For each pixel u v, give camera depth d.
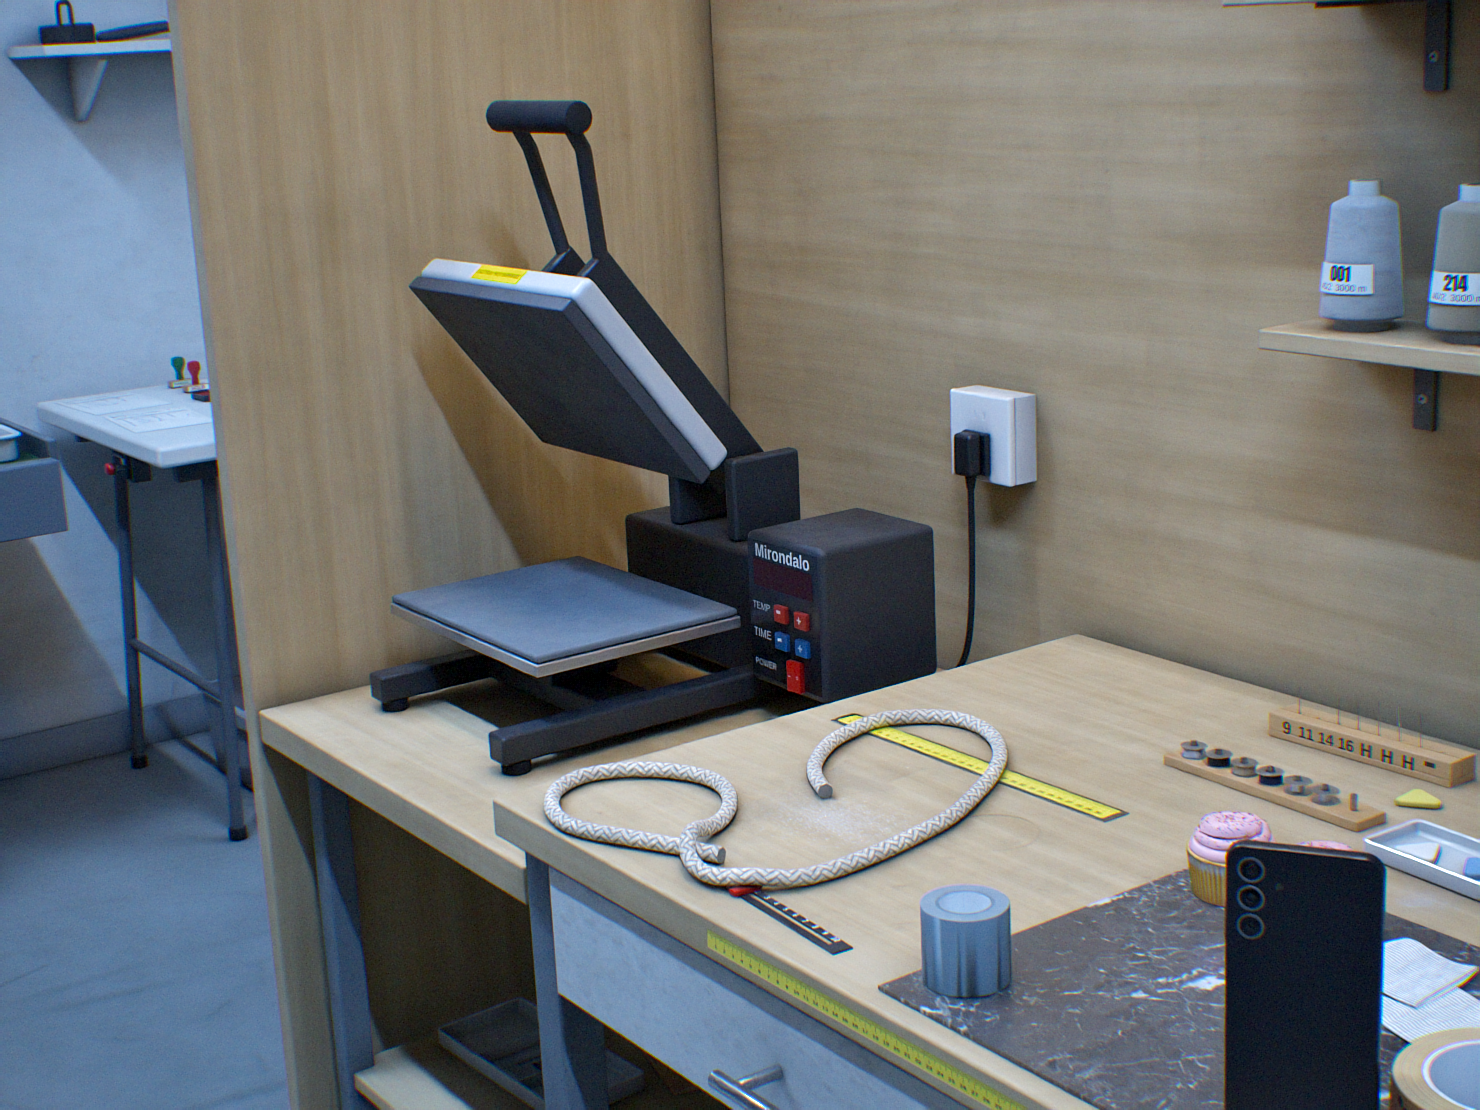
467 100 2.179
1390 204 1.564
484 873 1.776
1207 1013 1.231
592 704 2.001
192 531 4.287
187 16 1.993
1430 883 1.401
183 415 3.778
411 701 2.154
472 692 2.174
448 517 2.252
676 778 1.659
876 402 2.204
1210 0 1.740
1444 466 1.634
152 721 4.300
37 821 3.905
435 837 1.845
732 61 2.303
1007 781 1.621
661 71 2.310
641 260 2.338
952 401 2.047
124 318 4.128
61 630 4.164
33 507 3.370
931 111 2.049
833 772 1.662
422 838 1.868
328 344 2.136
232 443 2.094
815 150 2.211
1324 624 1.761
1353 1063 1.055
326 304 2.127
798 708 2.072
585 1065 1.684
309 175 2.092
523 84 2.214
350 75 2.099
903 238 2.119
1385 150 1.625
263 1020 3.063
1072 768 1.645
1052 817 1.548
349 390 2.158
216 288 2.056
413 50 2.134
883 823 1.553
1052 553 2.022
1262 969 1.061
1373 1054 1.049
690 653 2.214
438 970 2.345
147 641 4.272
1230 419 1.805
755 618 2.014
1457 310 1.500
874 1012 1.265
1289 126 1.697
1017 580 2.071
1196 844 1.380
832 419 2.272
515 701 2.137
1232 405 1.801
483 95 2.189
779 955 1.344
